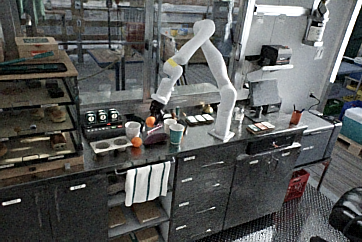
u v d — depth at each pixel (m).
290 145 2.209
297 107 2.855
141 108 2.047
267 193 2.364
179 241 2.109
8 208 1.383
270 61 2.222
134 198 1.663
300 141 2.287
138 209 2.000
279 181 2.365
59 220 1.495
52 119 1.479
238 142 1.925
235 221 2.331
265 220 2.571
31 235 1.508
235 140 1.906
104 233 1.736
